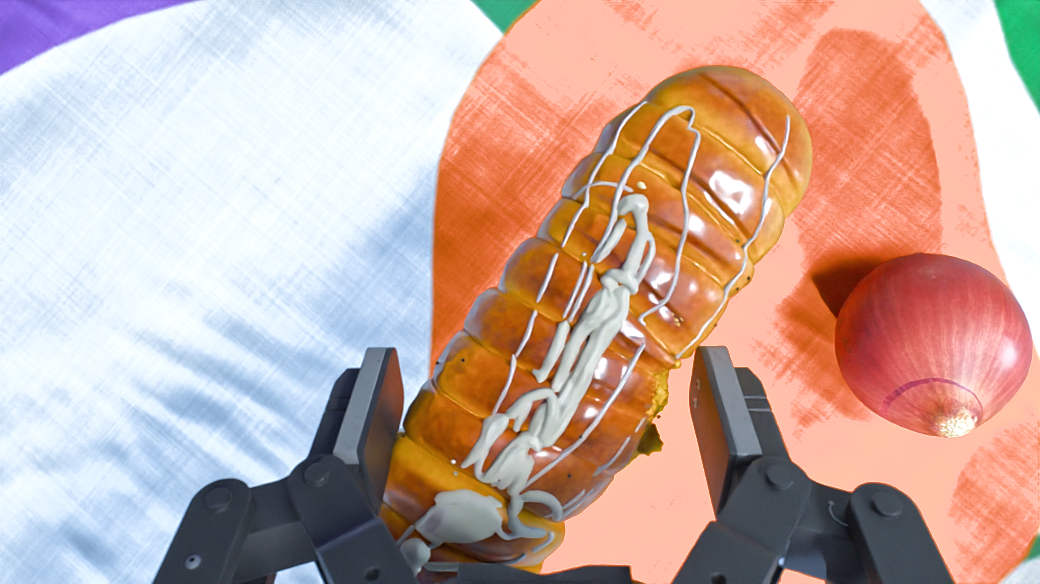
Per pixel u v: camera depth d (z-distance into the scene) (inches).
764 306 12.92
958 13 12.87
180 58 13.68
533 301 6.42
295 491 5.38
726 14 13.11
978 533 12.59
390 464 6.69
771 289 12.92
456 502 6.34
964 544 12.60
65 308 13.66
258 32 13.60
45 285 13.70
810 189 12.93
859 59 12.95
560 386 6.29
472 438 6.35
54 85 13.81
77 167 13.73
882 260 12.82
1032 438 12.59
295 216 13.46
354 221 13.39
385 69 13.44
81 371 13.61
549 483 6.38
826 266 12.87
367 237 13.37
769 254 12.94
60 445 13.59
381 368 6.58
